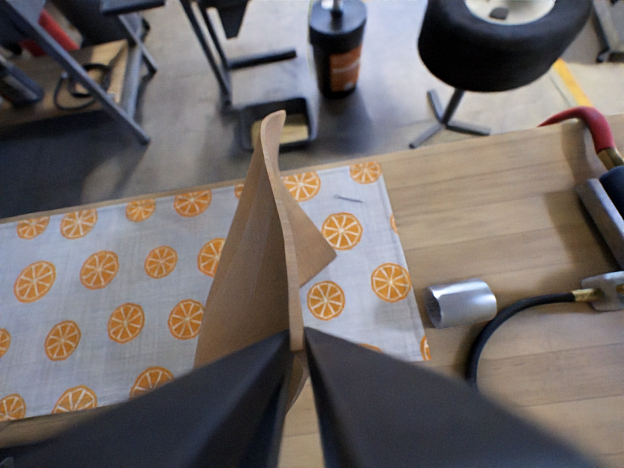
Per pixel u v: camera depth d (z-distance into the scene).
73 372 0.272
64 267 0.316
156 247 0.314
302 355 0.093
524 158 0.312
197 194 0.335
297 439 0.237
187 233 0.317
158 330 0.280
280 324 0.130
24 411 0.265
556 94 1.420
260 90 1.638
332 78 1.429
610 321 0.246
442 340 0.253
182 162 1.500
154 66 1.758
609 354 0.237
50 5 2.184
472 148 0.323
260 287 0.155
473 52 0.847
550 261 0.269
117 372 0.268
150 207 0.334
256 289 0.162
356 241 0.293
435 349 0.251
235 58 1.701
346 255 0.289
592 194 0.269
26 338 0.290
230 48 1.799
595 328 0.245
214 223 0.318
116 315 0.288
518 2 0.949
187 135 1.566
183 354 0.269
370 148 1.414
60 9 1.563
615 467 0.211
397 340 0.255
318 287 0.279
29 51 1.749
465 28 0.831
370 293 0.272
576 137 0.315
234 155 1.483
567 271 0.264
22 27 0.978
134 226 0.326
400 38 1.679
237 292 0.192
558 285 0.260
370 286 0.275
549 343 0.244
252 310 0.171
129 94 1.470
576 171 0.300
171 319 0.282
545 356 0.241
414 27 1.701
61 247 0.326
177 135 1.573
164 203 0.335
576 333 0.245
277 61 1.713
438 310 0.259
